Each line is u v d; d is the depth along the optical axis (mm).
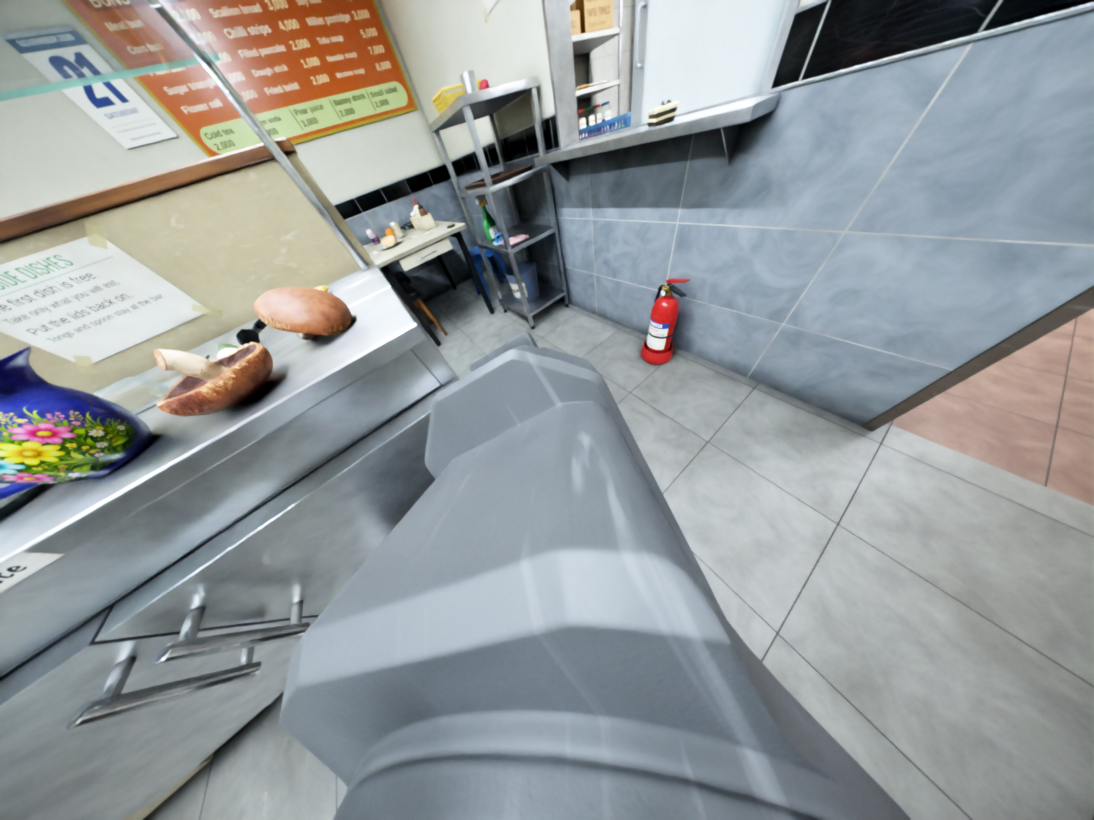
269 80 1458
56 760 327
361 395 374
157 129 1328
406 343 325
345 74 1616
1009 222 447
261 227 538
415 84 1791
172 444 266
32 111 1125
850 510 696
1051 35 345
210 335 575
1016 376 814
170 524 306
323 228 600
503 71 1141
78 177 1269
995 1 360
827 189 599
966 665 486
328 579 476
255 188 506
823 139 560
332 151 1769
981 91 403
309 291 347
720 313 1009
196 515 319
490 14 1021
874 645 532
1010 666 472
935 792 413
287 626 413
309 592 463
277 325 314
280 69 1461
